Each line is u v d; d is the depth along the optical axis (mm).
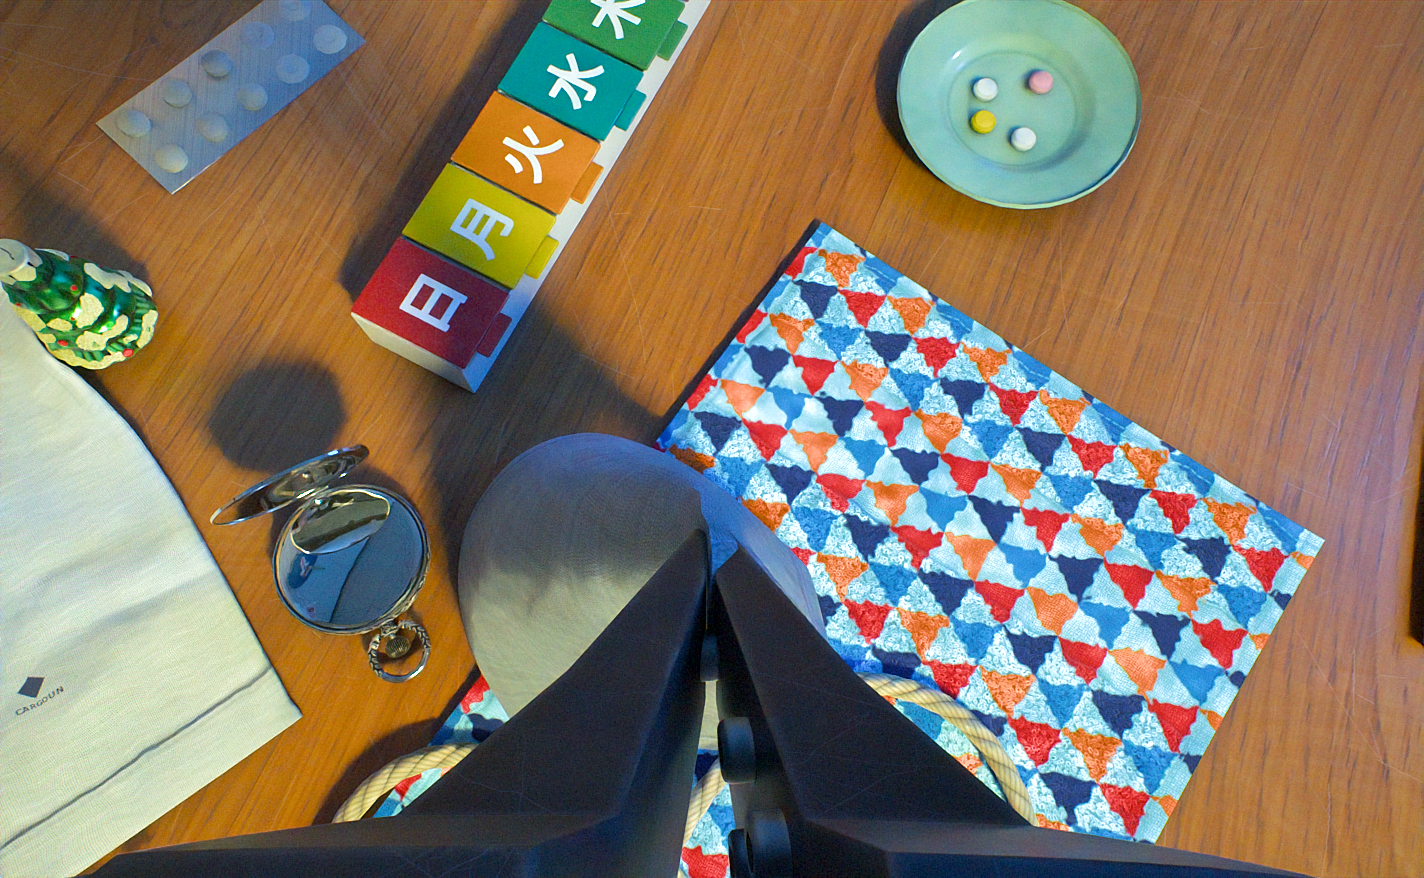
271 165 377
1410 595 347
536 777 75
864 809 71
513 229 343
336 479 332
